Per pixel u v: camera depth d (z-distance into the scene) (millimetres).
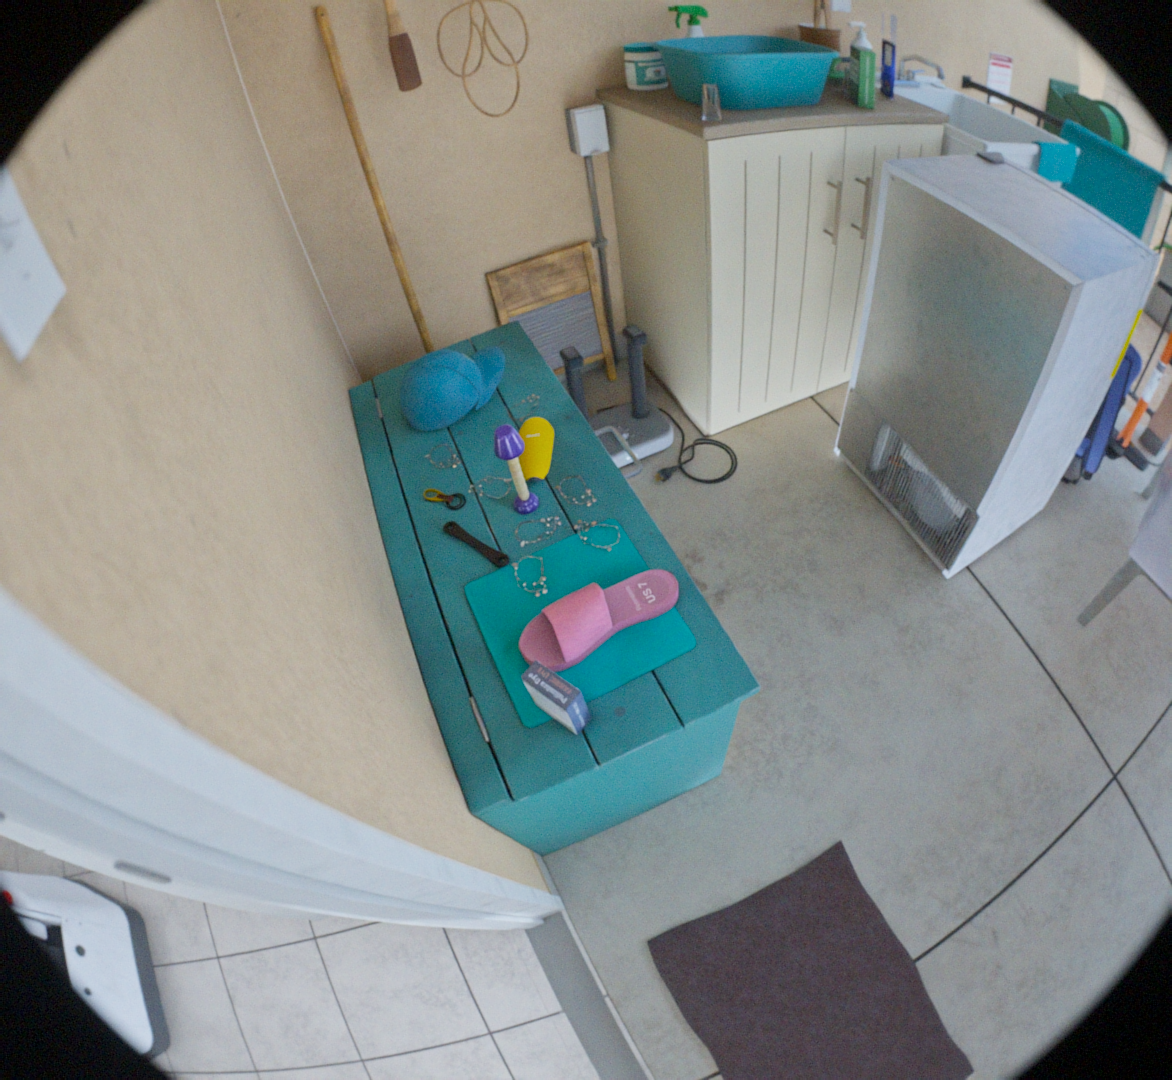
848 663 1260
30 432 171
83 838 182
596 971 941
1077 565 1294
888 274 1104
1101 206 1263
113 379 260
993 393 973
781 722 1205
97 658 181
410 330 1579
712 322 1347
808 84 1009
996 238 794
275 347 705
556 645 830
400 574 962
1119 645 1134
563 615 816
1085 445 1446
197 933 982
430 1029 873
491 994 921
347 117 1031
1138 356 1144
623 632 853
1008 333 873
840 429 1533
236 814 239
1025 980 740
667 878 1042
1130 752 968
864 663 1253
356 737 465
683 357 1581
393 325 1544
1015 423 946
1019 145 1074
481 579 933
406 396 1117
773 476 1598
